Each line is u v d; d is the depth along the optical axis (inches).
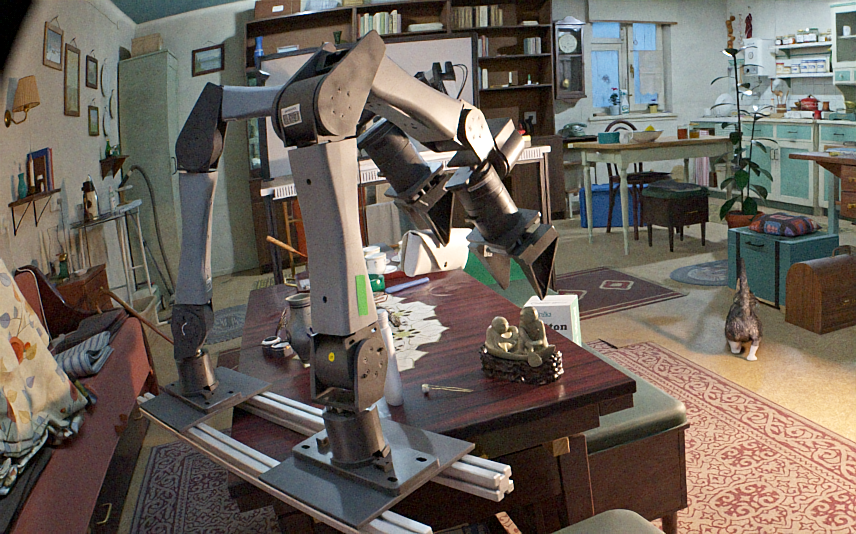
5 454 27.44
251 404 33.70
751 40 256.57
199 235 29.57
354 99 22.52
